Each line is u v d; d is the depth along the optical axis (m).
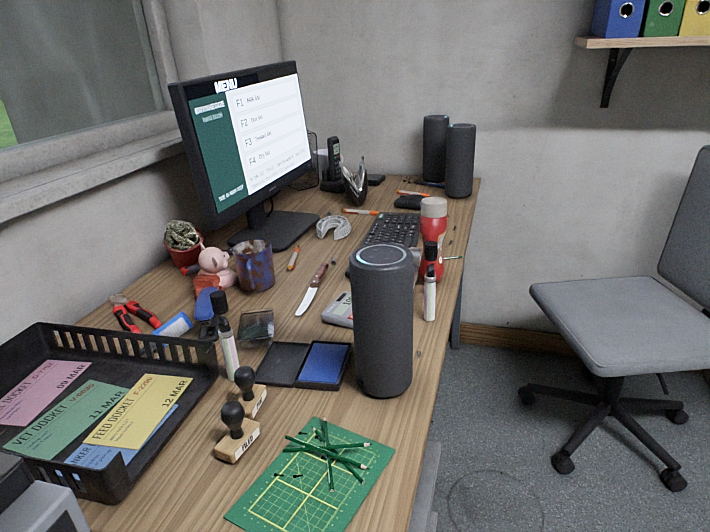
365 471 0.597
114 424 0.680
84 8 1.858
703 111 1.478
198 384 0.756
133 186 1.088
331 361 0.779
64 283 0.935
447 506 1.380
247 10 1.484
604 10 1.254
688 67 1.437
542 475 1.462
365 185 1.463
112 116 2.047
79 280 0.969
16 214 0.798
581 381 1.836
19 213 0.803
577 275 1.824
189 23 1.275
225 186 1.079
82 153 1.066
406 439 0.644
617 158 1.602
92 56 1.943
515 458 1.523
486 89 1.612
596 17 1.366
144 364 0.806
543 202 1.733
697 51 1.414
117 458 0.556
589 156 1.622
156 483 0.596
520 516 1.344
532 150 1.662
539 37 1.503
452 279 1.045
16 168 0.924
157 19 1.252
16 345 0.791
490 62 1.572
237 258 0.992
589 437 1.588
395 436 0.649
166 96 1.335
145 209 1.132
